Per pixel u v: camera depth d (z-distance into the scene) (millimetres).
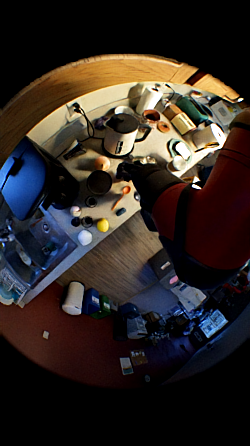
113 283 1756
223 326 2135
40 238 666
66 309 1022
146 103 316
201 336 2637
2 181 145
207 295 3058
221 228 51
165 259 1493
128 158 510
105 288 1755
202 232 66
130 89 241
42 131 238
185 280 85
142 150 512
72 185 450
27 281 552
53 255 714
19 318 358
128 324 1908
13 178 159
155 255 1728
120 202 558
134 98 325
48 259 650
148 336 1585
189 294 1470
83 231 515
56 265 558
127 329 1699
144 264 1778
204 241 64
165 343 1771
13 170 153
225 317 2571
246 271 1191
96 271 1632
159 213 122
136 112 423
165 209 113
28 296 562
